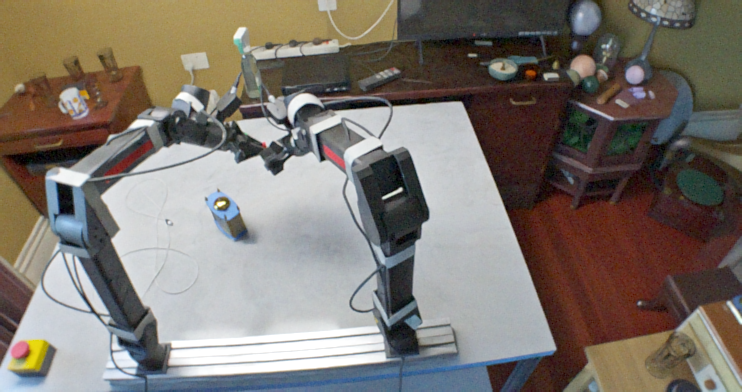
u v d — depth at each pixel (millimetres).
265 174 1288
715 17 1961
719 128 2508
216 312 971
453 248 1088
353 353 863
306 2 1769
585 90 1803
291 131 903
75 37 1728
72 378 849
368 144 633
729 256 1755
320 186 1249
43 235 1920
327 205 1197
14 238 1741
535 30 1756
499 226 1133
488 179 1254
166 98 2015
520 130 1829
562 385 1583
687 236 2058
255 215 1177
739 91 2325
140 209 1199
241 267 1058
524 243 2069
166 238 1124
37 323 939
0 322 1536
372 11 1829
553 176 2236
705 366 958
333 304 985
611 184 2186
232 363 850
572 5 1789
